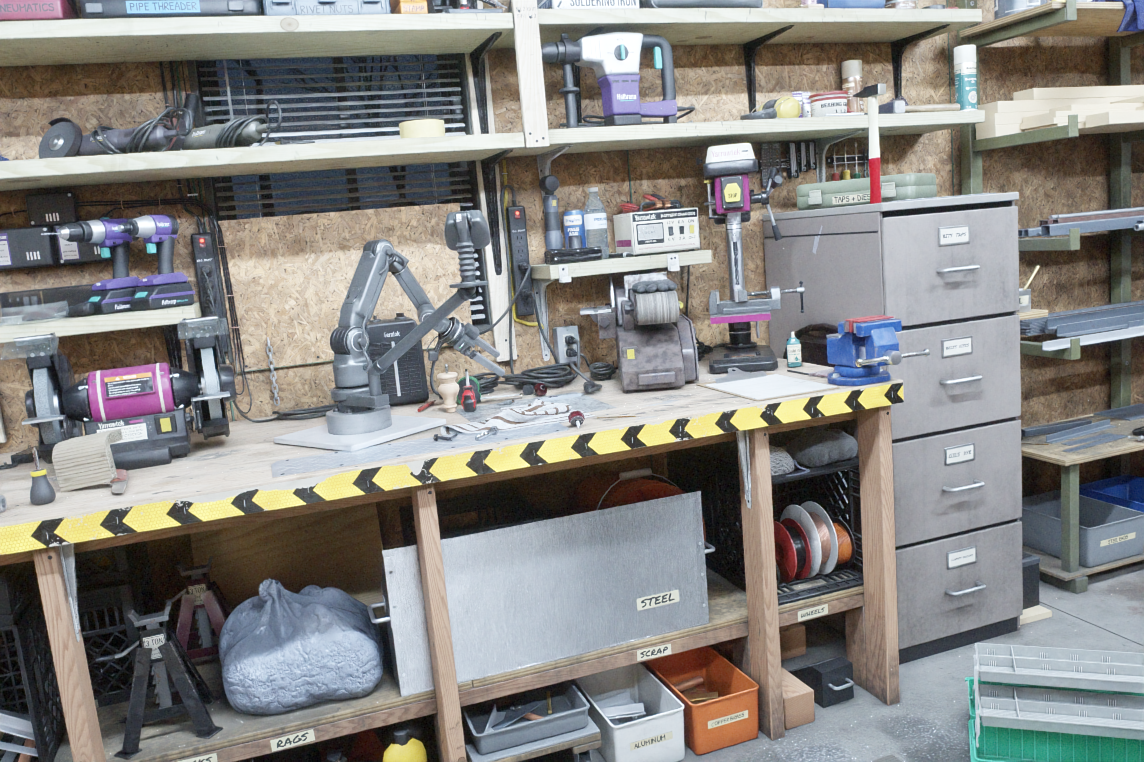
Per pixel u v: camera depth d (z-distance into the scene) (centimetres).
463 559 205.0
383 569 202.5
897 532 251.8
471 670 208.7
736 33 269.7
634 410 215.4
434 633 194.8
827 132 277.2
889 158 309.8
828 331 264.6
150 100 234.2
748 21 255.7
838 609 240.2
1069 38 329.5
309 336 253.0
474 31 232.1
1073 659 216.2
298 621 201.4
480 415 225.8
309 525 256.0
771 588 221.6
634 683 247.3
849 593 240.8
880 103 306.1
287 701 198.5
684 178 285.8
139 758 186.7
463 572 205.3
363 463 185.3
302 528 255.3
